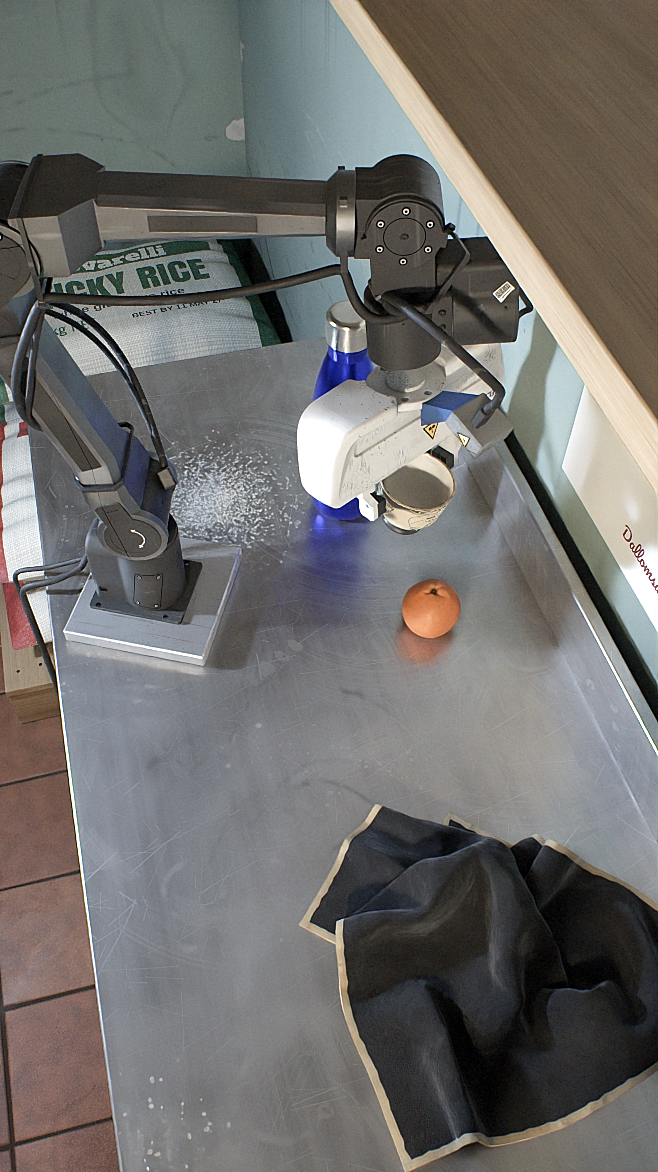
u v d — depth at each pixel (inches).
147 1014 29.48
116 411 46.12
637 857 32.81
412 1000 29.36
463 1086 27.51
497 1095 28.12
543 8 20.73
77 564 40.33
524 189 16.07
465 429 27.87
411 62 18.96
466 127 17.35
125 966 30.36
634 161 16.72
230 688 36.74
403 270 26.12
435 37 19.70
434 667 37.45
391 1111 27.83
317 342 49.51
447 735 35.63
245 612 38.94
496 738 35.58
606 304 14.14
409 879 31.09
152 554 34.72
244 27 79.51
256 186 25.41
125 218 25.14
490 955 30.16
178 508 42.34
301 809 33.75
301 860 32.61
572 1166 27.08
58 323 80.91
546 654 37.89
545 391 37.79
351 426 28.14
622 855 32.85
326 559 40.69
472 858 30.97
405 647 38.01
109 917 31.31
